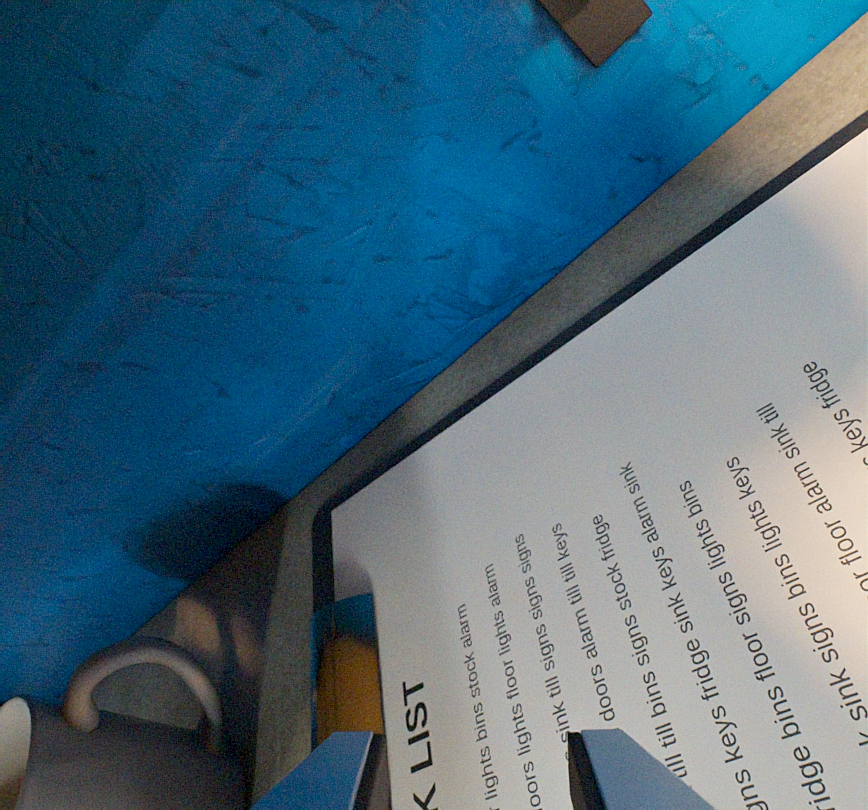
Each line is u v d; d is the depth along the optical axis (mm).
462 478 301
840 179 233
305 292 310
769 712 183
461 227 299
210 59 240
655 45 259
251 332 320
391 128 265
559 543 251
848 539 187
